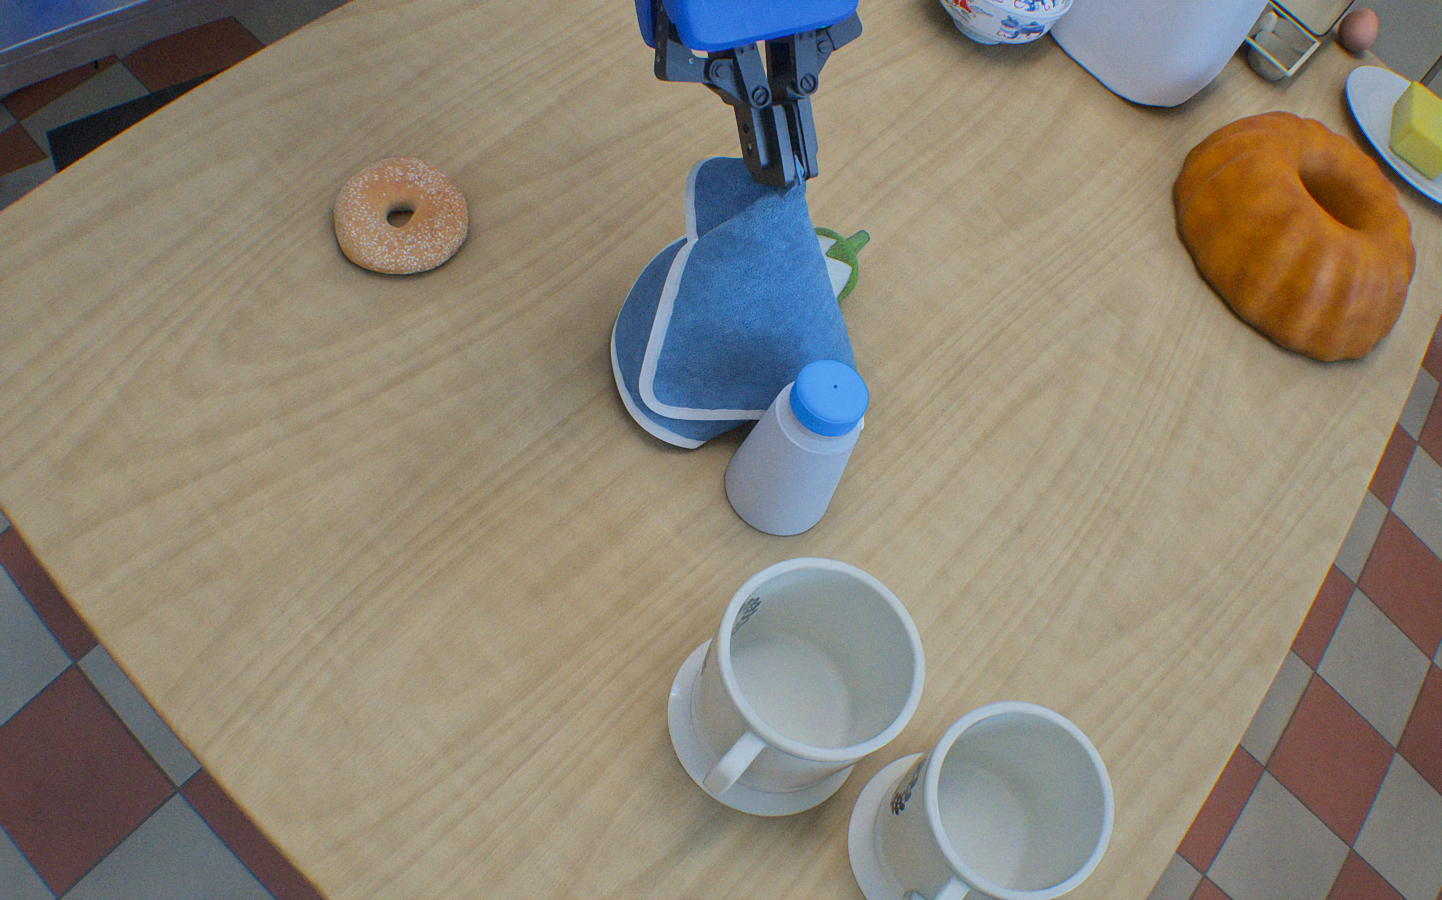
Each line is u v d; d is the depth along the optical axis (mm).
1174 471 802
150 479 618
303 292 701
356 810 565
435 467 668
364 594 621
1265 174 859
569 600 650
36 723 1209
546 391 710
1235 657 739
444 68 818
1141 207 929
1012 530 744
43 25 890
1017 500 756
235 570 608
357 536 636
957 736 557
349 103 782
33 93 1629
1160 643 730
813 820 622
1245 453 828
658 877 587
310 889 1215
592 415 710
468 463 674
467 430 684
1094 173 934
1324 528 815
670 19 523
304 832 552
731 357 661
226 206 717
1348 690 1692
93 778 1200
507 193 775
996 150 915
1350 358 901
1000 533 740
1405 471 1960
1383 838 1577
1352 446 864
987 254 855
